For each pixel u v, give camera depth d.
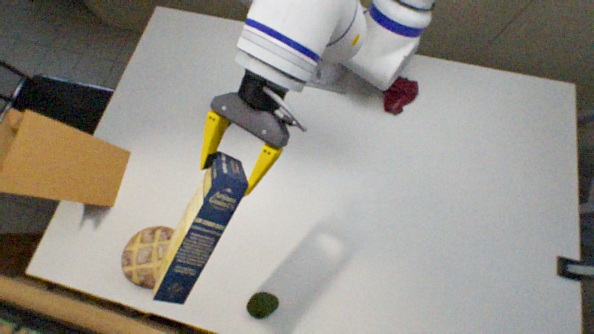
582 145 1.708
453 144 0.890
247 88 0.313
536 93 0.931
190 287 0.363
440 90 0.947
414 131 0.908
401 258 0.798
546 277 0.771
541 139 0.885
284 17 0.264
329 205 0.848
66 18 2.135
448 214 0.828
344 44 0.379
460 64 0.973
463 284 0.773
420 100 0.939
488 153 0.878
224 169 0.341
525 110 0.915
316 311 0.766
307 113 0.939
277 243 0.822
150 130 0.942
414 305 0.762
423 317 0.753
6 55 2.055
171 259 0.343
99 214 0.865
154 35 1.055
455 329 0.742
